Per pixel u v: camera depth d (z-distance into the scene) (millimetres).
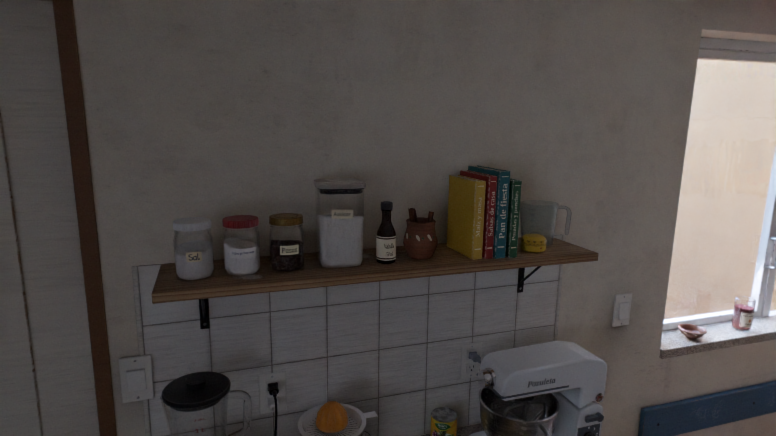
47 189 1121
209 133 1189
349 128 1297
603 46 1502
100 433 1231
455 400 1563
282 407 1375
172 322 1239
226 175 1219
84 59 1081
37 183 1113
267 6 1179
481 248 1279
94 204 1138
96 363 1198
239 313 1289
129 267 1187
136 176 1156
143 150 1150
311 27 1220
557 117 1496
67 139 1116
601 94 1532
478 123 1415
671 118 1638
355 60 1269
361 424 1267
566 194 1559
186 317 1248
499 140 1447
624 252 1680
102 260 1166
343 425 1251
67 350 1196
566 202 1565
